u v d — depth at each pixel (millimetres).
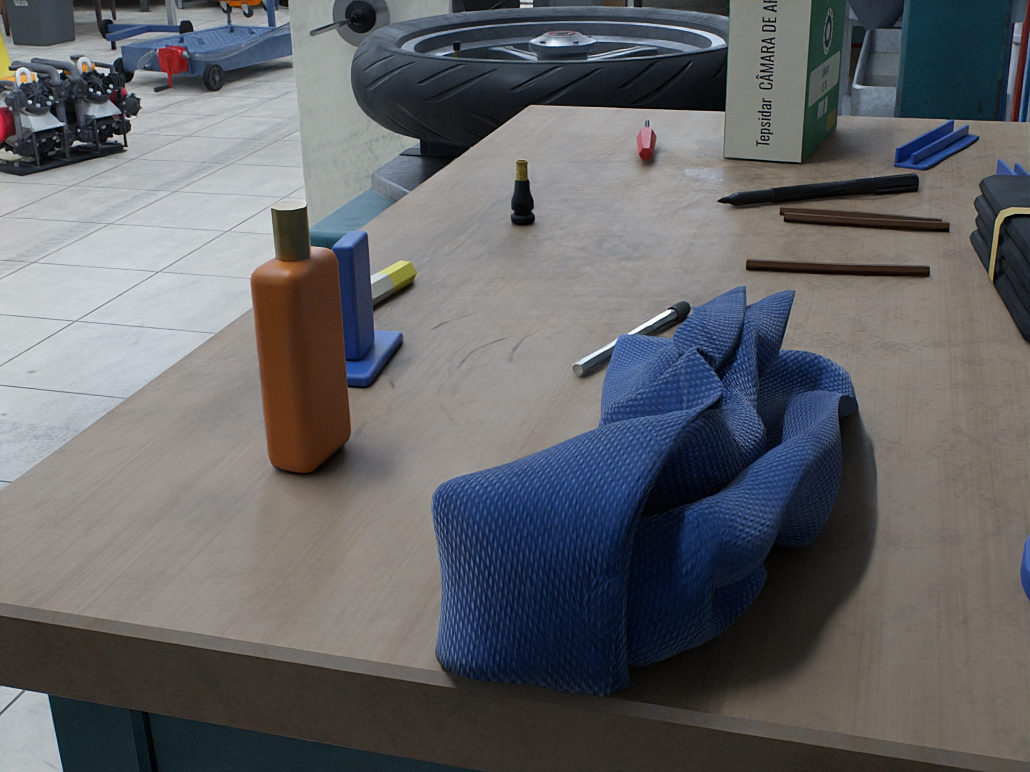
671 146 1032
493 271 750
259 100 5982
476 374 608
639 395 442
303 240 492
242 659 411
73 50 7549
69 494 506
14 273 3667
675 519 382
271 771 475
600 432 396
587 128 1101
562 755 390
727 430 416
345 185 3451
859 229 811
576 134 1080
